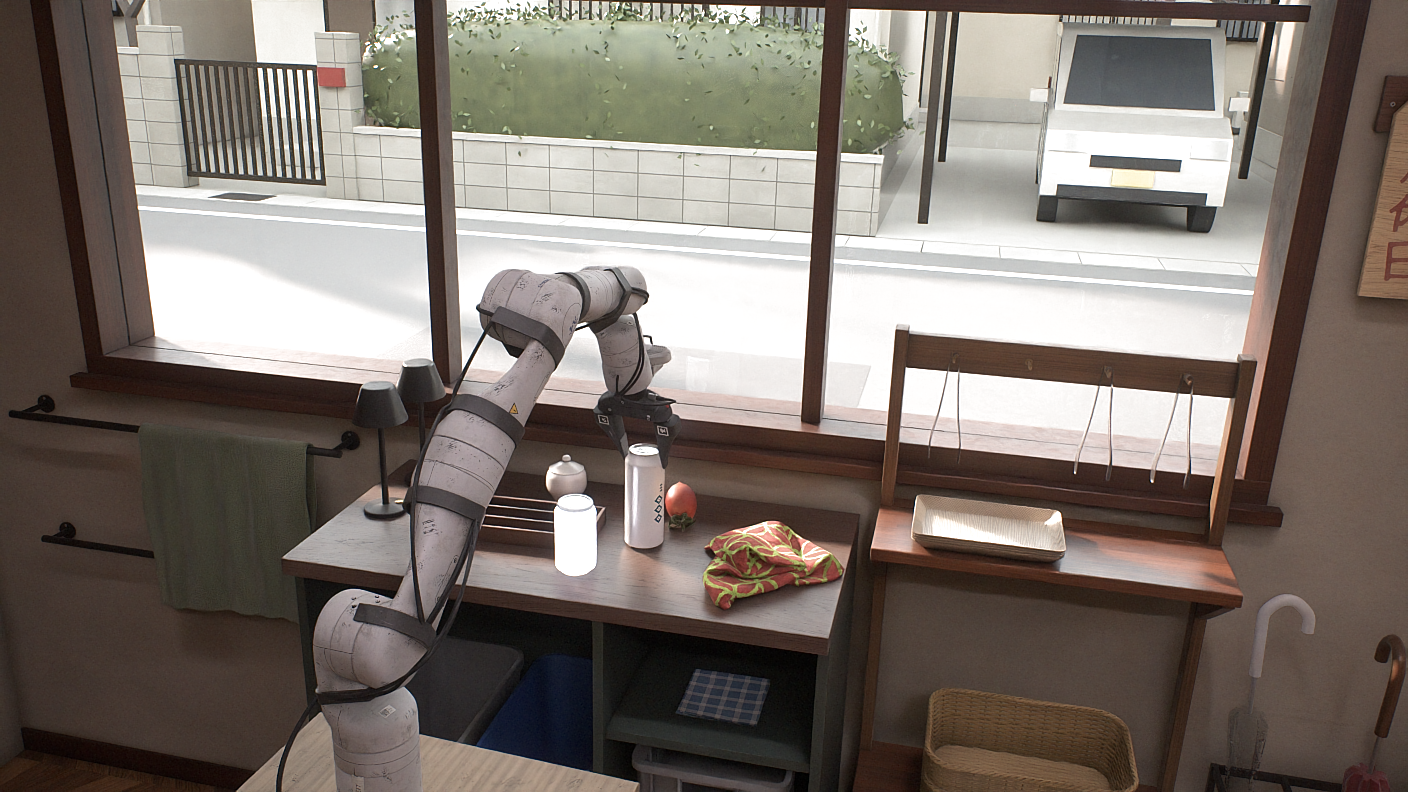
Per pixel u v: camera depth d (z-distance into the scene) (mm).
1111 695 2075
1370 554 1888
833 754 2012
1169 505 1904
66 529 2521
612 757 1913
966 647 2112
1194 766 2080
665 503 1999
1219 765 2041
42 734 2740
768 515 2047
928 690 2158
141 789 2644
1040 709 1946
